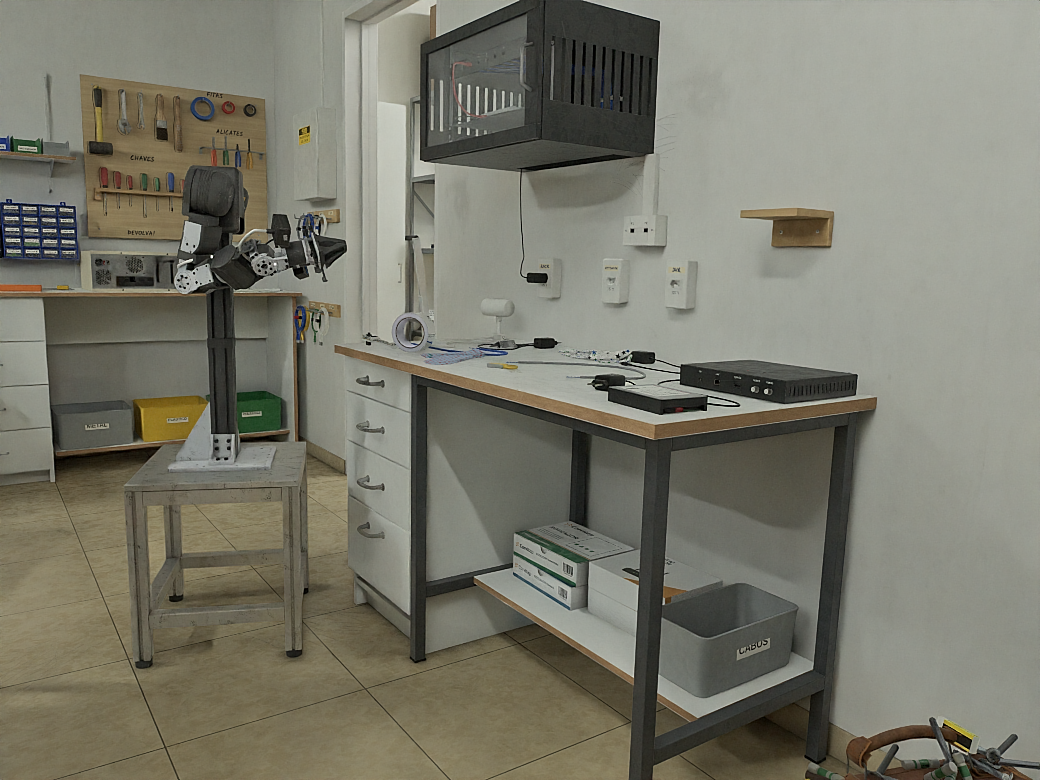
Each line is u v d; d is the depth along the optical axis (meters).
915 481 1.525
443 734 1.756
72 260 3.926
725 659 1.556
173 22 4.026
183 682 1.941
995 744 1.434
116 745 1.683
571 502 2.317
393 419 2.065
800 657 1.726
